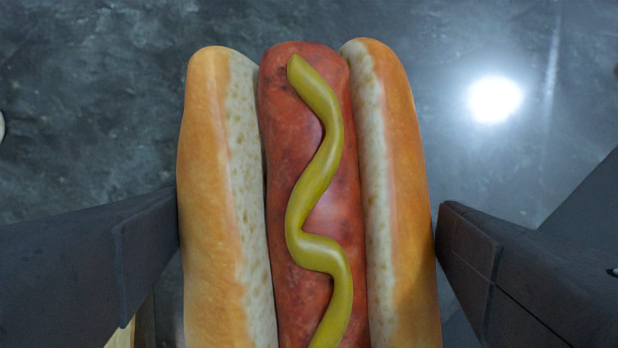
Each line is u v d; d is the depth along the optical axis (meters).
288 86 0.088
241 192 0.088
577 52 0.134
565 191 0.132
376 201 0.090
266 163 0.101
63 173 0.135
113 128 0.135
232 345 0.086
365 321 0.093
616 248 0.131
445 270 0.100
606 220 0.132
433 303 0.096
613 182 0.132
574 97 0.134
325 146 0.083
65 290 0.060
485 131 0.134
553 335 0.056
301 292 0.088
